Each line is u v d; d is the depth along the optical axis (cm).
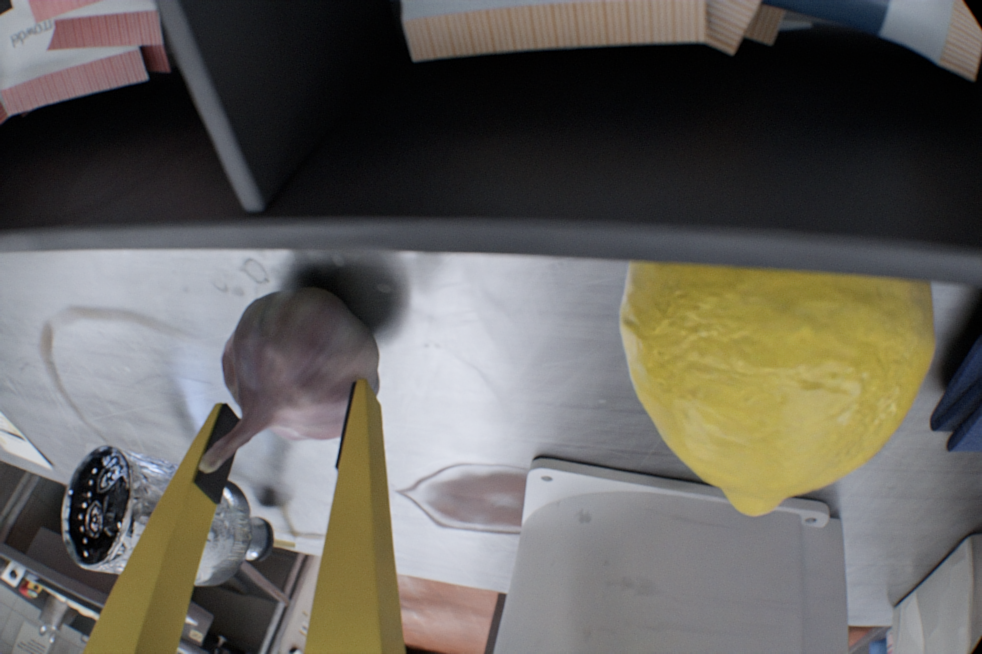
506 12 8.2
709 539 21.9
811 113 8.2
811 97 8.5
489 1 8.1
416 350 21.1
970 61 6.9
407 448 26.6
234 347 17.9
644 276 10.9
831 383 8.7
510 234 7.3
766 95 8.7
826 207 6.6
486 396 22.2
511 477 26.3
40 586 183.9
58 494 210.5
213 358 25.0
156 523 15.8
